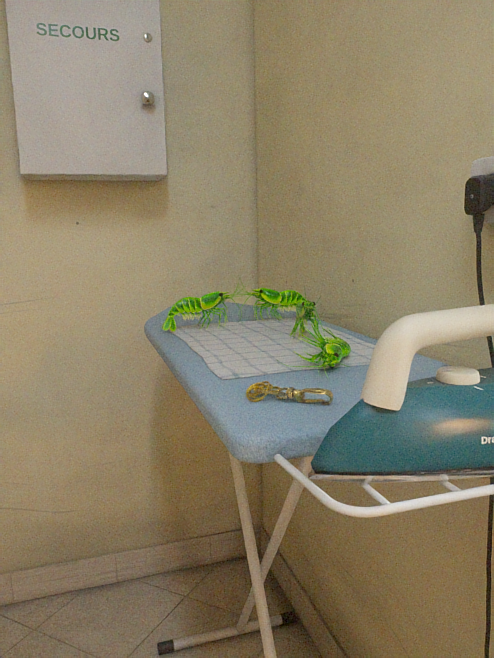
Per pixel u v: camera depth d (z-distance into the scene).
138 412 1.676
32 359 1.560
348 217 1.132
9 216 1.484
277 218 1.521
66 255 1.543
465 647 0.868
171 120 1.571
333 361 0.772
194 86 1.576
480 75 0.748
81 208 1.536
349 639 1.273
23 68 1.306
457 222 0.814
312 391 0.629
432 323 0.481
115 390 1.644
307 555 1.487
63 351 1.582
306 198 1.326
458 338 0.493
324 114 1.203
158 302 1.642
